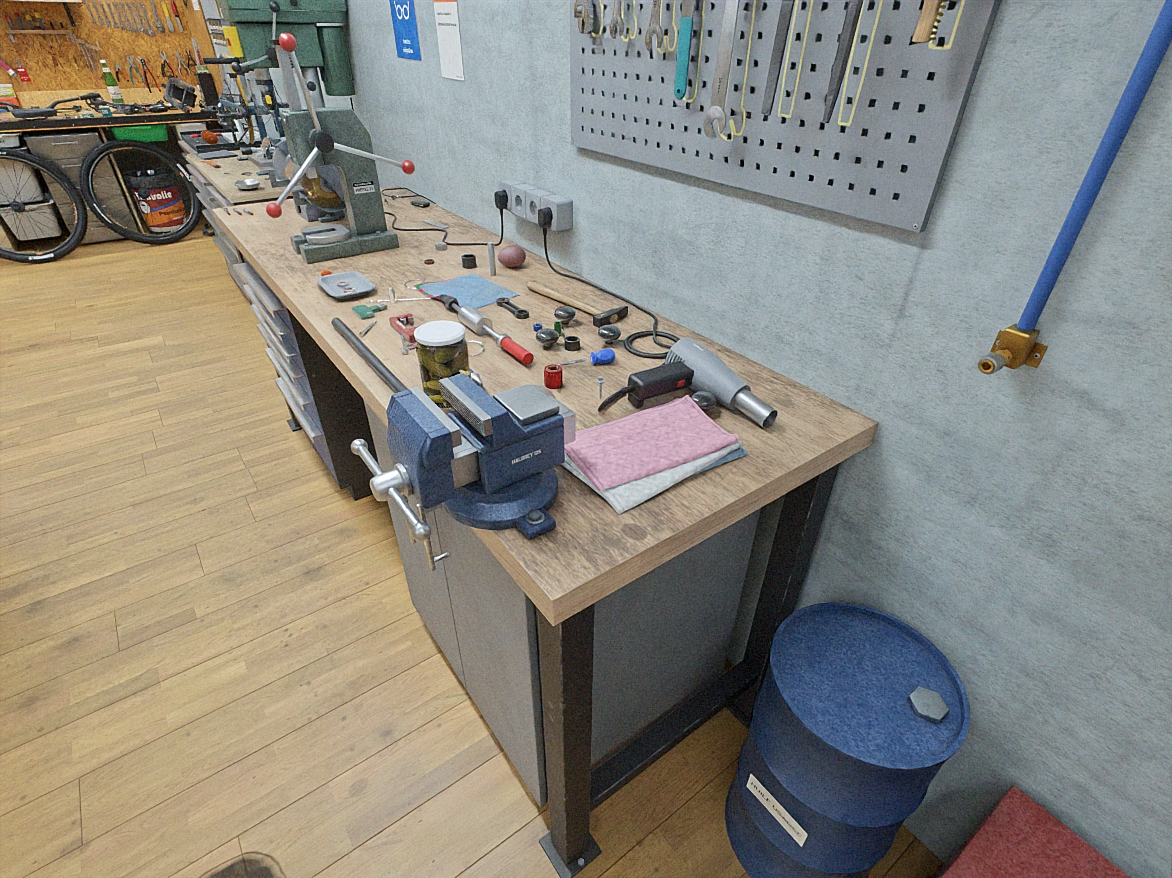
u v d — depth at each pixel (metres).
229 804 1.384
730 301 1.255
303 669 1.670
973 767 1.159
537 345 1.297
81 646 1.722
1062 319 0.801
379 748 1.493
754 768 1.162
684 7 1.059
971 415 0.938
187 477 2.351
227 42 2.188
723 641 1.472
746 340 1.256
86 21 4.542
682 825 1.360
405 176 2.410
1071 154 0.737
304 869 1.281
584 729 1.018
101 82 4.739
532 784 1.290
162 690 1.613
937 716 0.971
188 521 2.148
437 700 1.599
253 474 2.372
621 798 1.405
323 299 1.489
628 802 1.398
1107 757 0.948
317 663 1.685
